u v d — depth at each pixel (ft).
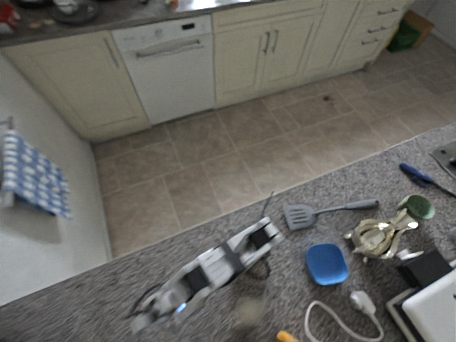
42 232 2.959
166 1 3.973
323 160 6.212
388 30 6.894
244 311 1.797
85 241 3.953
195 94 5.894
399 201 2.356
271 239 1.327
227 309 1.802
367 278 1.968
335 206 2.293
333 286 1.924
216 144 6.302
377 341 1.726
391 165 2.580
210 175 5.804
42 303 1.762
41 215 3.064
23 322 1.697
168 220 5.168
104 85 4.713
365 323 1.801
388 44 8.938
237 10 4.537
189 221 5.181
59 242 3.230
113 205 5.281
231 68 5.687
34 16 3.717
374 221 1.972
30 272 2.525
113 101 5.101
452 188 2.467
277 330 1.750
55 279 2.874
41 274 2.674
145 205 5.319
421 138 2.806
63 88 4.427
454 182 2.507
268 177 5.859
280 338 1.542
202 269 1.052
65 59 4.032
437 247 2.135
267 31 5.209
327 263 1.998
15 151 2.627
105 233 4.812
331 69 7.321
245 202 5.481
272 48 5.602
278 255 2.028
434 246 2.138
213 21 4.521
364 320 1.811
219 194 5.552
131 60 4.512
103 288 1.833
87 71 4.350
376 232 2.103
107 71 4.503
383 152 2.667
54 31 3.539
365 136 6.717
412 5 9.021
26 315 1.719
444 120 7.215
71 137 5.021
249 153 6.205
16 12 3.582
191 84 5.583
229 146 6.290
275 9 4.875
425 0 9.089
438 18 9.487
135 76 4.821
